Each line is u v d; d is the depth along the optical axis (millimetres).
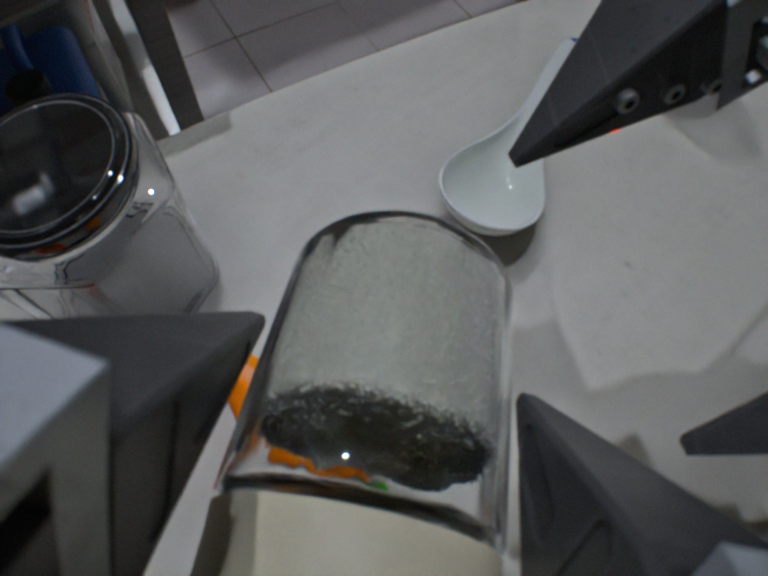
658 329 313
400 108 374
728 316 319
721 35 106
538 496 82
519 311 313
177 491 70
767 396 81
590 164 362
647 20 106
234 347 82
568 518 68
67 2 601
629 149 370
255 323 96
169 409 59
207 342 75
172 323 79
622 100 112
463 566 76
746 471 278
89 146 205
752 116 396
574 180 356
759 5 100
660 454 281
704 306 321
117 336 65
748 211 354
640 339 309
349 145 358
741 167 371
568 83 118
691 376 301
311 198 339
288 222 331
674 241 340
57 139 206
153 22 424
